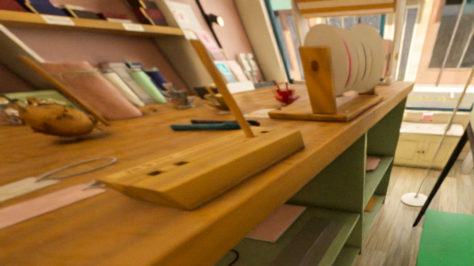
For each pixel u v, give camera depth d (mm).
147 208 130
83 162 190
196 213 125
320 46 220
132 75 980
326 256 563
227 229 132
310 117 302
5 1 649
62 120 219
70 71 273
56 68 266
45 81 798
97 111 319
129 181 117
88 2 902
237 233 142
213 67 131
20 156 206
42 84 818
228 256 568
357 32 293
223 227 129
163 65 1209
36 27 777
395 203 1585
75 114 232
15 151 218
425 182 1843
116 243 105
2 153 214
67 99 841
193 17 1263
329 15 628
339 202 693
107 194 144
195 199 126
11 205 135
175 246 104
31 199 141
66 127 225
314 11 620
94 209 130
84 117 239
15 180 164
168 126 293
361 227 833
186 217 122
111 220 121
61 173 173
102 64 976
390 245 1231
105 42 982
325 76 246
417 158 1938
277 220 677
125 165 185
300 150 209
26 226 117
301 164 193
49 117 216
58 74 270
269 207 167
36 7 702
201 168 130
